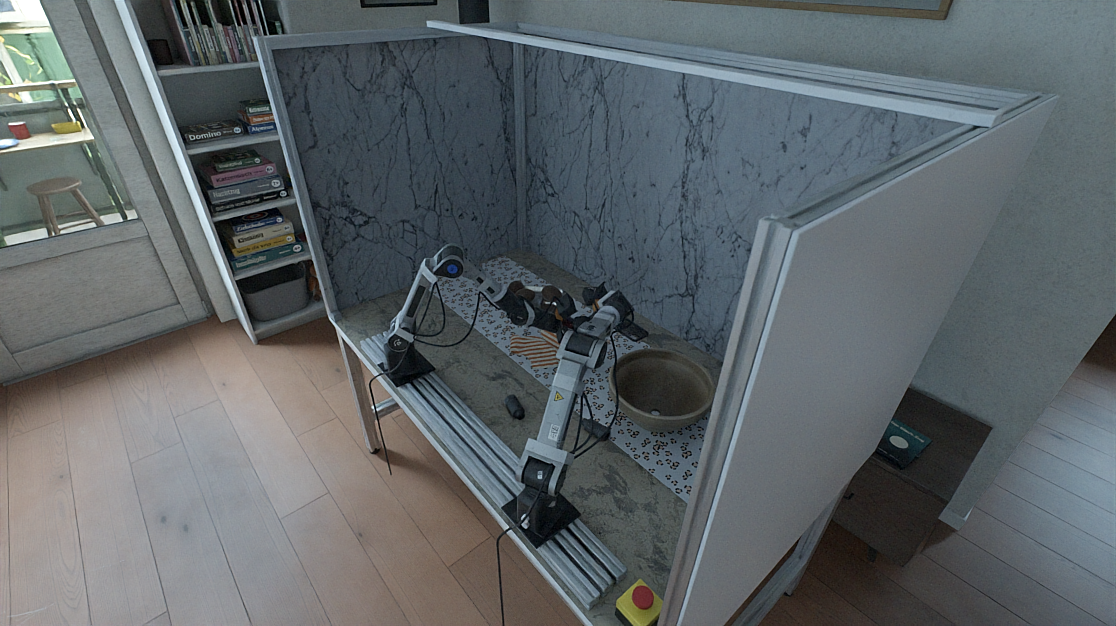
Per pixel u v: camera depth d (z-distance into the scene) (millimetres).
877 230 542
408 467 2182
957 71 1507
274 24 2337
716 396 542
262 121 2486
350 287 1877
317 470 2161
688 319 1728
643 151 1626
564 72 1768
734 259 1508
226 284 2831
